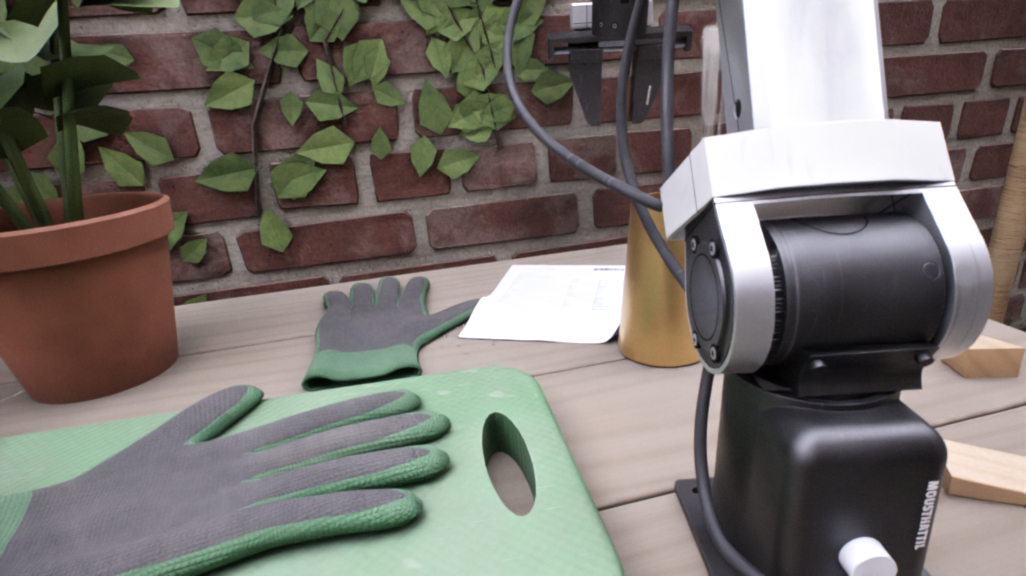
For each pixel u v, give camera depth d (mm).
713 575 250
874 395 217
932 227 210
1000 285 756
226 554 234
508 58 356
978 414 358
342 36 660
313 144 690
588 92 629
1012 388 380
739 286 201
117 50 608
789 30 218
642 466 328
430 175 745
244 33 638
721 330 214
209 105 649
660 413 378
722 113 826
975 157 974
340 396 367
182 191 674
